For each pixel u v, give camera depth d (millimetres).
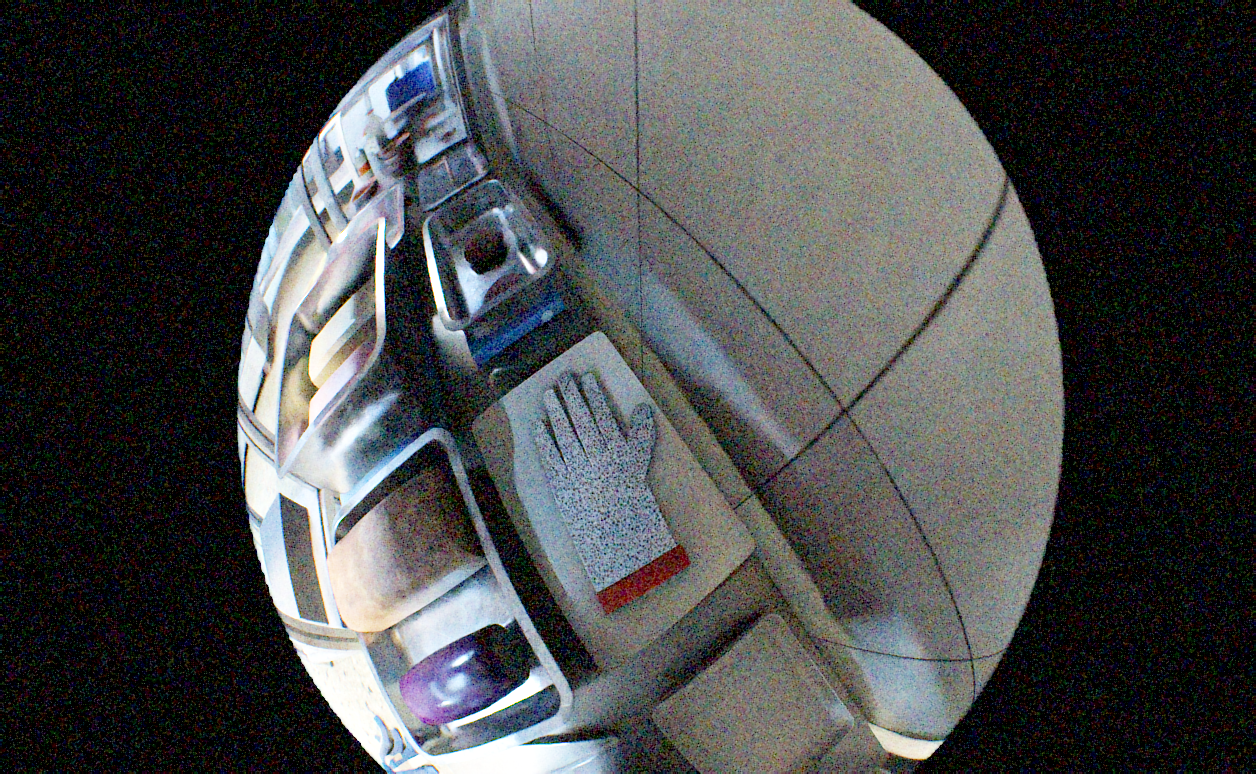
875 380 162
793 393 239
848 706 264
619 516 323
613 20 149
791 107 114
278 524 264
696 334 333
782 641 289
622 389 385
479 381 430
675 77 157
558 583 304
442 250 489
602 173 319
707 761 235
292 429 247
